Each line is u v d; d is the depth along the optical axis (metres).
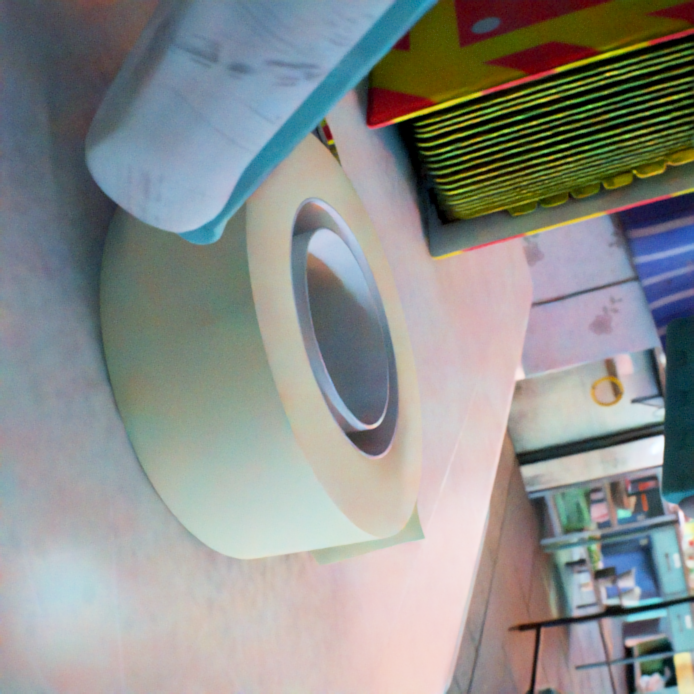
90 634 0.074
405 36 0.239
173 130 0.054
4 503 0.068
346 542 0.099
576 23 0.206
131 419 0.087
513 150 0.225
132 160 0.057
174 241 0.087
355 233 0.118
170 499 0.091
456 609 0.198
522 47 0.209
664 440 0.092
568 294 0.643
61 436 0.078
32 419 0.075
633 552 5.172
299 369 0.088
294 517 0.090
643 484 5.703
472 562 0.226
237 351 0.082
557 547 4.646
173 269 0.086
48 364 0.079
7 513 0.068
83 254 0.088
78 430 0.081
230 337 0.082
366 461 0.100
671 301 0.611
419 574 0.177
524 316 0.458
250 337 0.081
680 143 0.221
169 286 0.085
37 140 0.085
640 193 0.231
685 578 4.466
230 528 0.093
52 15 0.092
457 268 0.290
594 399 4.206
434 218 0.262
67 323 0.083
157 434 0.087
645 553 5.142
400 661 0.154
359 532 0.094
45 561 0.071
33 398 0.075
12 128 0.081
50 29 0.091
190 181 0.057
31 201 0.082
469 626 2.822
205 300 0.083
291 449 0.083
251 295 0.081
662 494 0.089
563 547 4.634
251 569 0.106
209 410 0.084
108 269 0.090
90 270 0.089
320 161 0.111
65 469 0.077
